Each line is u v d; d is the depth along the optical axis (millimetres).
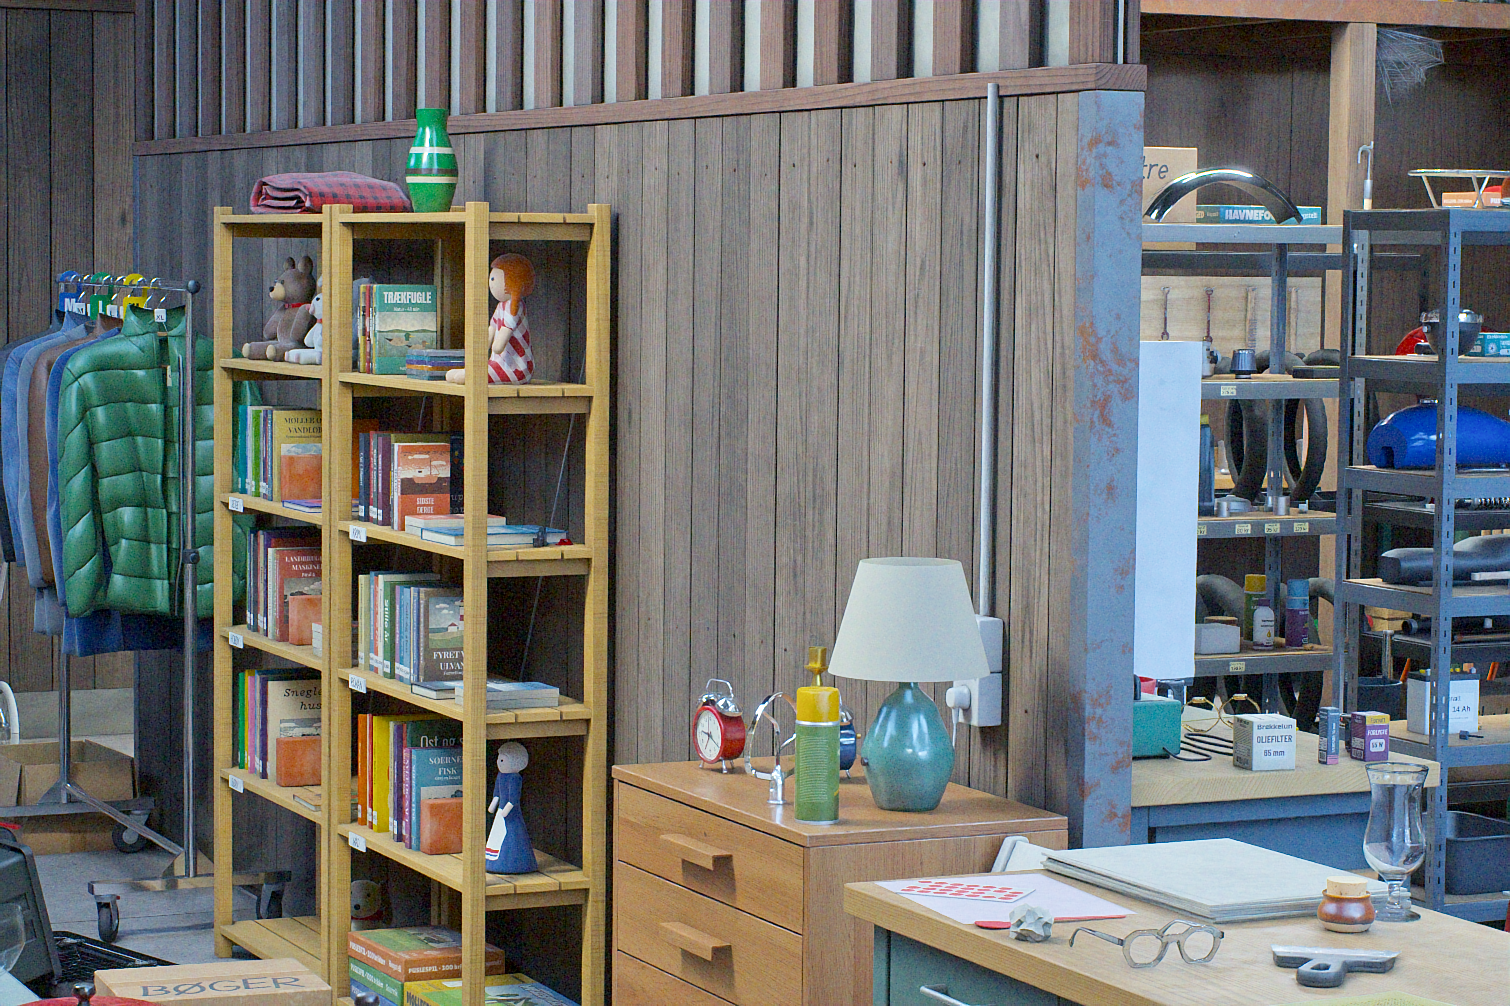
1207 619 10579
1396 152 14453
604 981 7070
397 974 7403
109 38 12151
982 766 5682
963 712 5640
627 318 6950
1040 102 5470
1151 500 7840
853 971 5243
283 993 6723
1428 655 10623
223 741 8461
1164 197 10102
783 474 6329
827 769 5275
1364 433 10894
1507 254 14727
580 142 7151
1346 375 8949
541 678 7405
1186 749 5818
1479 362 8625
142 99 10106
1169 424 7847
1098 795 5398
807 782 5277
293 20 8886
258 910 8875
